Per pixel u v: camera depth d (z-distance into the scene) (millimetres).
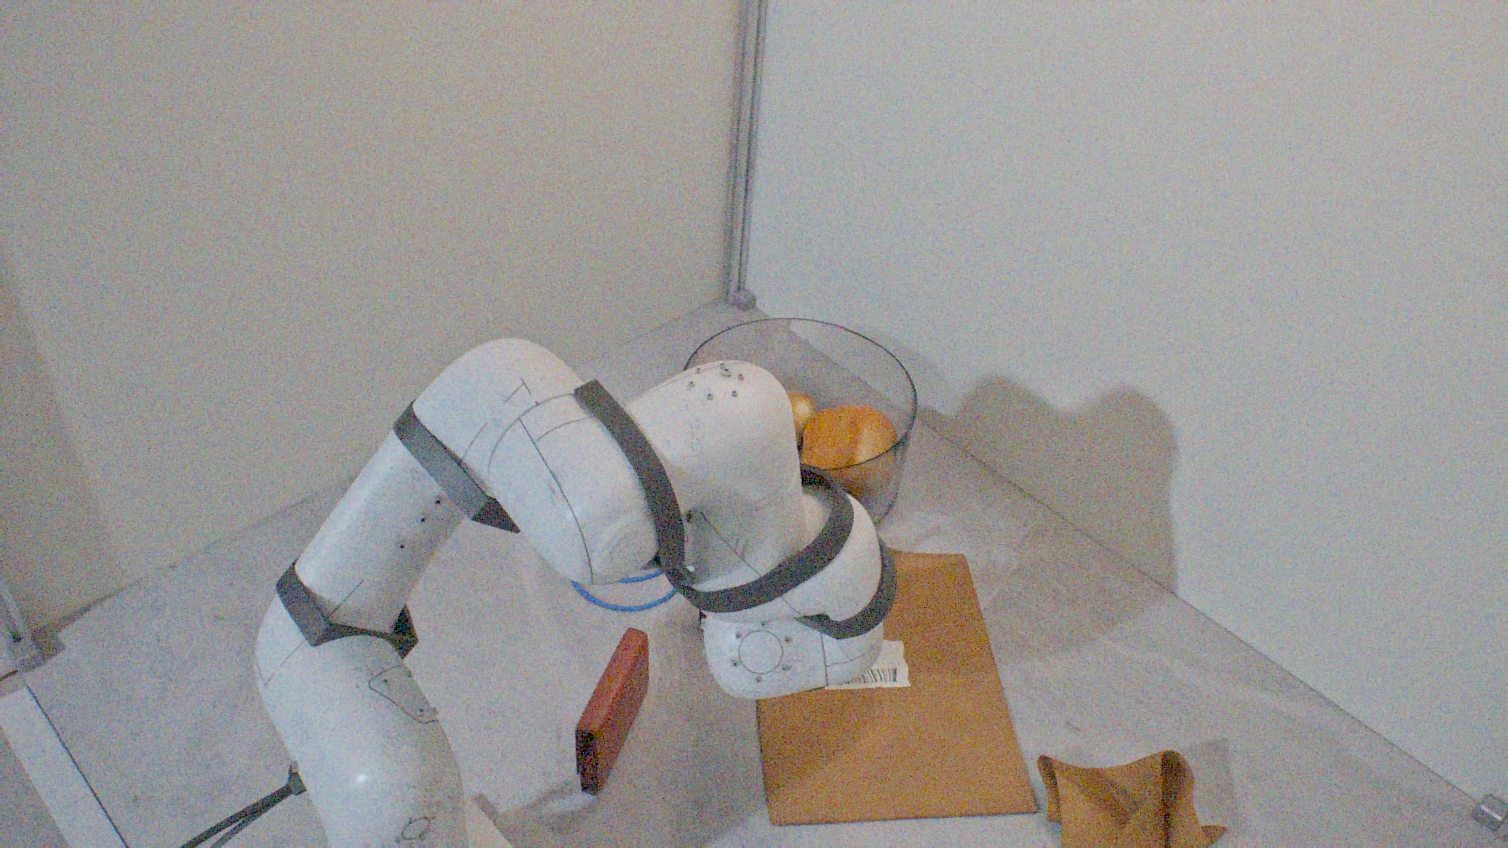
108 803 966
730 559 745
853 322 1384
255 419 1128
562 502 645
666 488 654
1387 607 1036
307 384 1148
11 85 840
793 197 1370
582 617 1134
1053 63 1054
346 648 731
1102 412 1175
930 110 1175
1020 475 1291
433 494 740
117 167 919
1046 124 1085
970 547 1232
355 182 1069
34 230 902
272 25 944
